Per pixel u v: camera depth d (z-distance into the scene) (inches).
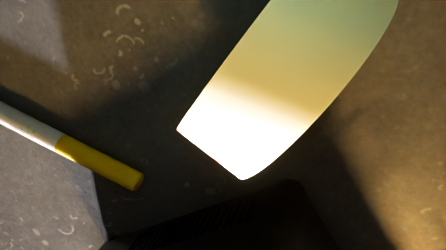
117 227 7.14
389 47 4.24
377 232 5.47
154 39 5.05
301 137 5.10
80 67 5.62
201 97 2.74
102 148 6.28
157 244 5.85
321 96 2.54
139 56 5.24
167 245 5.64
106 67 5.49
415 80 4.33
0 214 8.08
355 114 4.73
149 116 5.68
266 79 2.55
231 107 2.69
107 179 6.60
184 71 5.14
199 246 5.10
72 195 7.08
